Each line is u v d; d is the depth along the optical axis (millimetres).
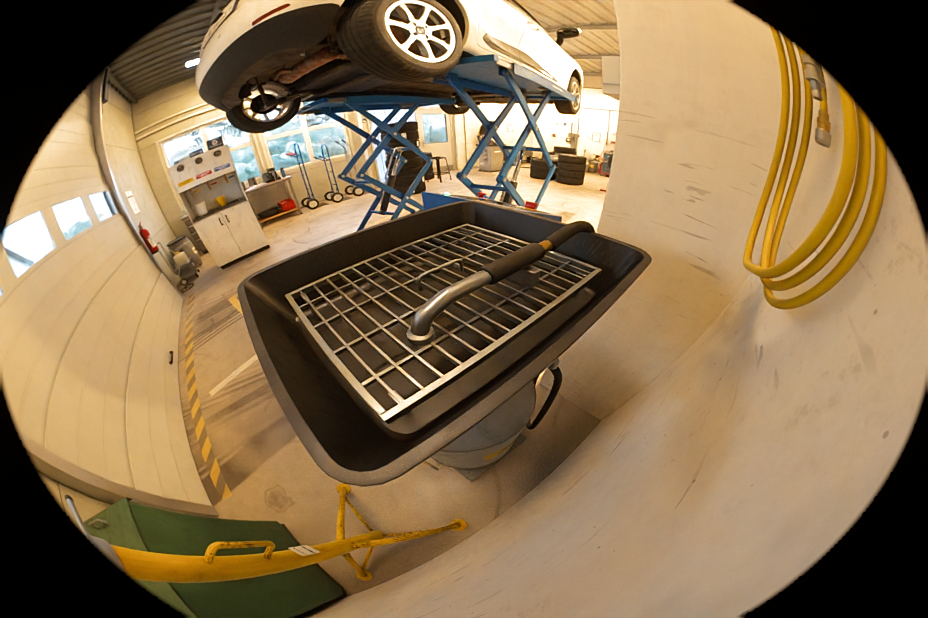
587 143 6310
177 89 1133
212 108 1958
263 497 797
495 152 5783
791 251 210
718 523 74
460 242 456
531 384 636
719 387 270
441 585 280
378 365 317
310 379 240
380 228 442
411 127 3444
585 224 368
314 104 1347
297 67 667
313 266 391
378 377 235
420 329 256
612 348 845
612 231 604
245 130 1193
